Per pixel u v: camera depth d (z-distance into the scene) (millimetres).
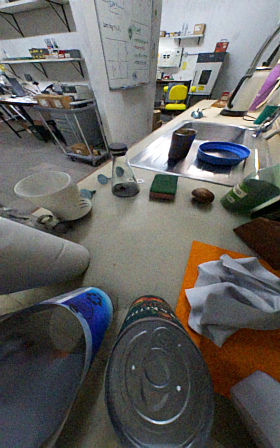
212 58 2700
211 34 2710
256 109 830
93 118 2142
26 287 109
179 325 90
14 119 3878
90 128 2187
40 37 1573
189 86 3501
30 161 2130
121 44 1256
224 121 716
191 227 246
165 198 294
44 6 1313
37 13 1402
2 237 77
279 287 161
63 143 2629
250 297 134
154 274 191
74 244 180
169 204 288
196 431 61
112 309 128
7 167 2008
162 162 423
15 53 1836
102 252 215
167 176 311
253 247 210
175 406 65
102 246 222
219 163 398
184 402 66
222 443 105
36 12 1398
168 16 2713
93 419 87
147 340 82
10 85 2093
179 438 60
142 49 1502
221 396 120
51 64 1788
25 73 2037
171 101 3575
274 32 337
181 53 3016
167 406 65
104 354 138
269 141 521
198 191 259
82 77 1786
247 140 525
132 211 276
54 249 123
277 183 335
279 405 85
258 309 127
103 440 79
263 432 77
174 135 367
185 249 217
